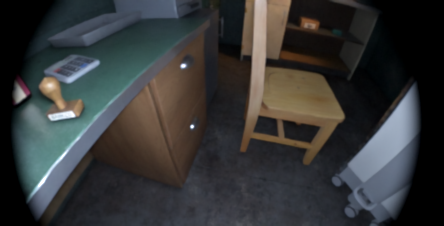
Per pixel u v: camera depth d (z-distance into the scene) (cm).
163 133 59.6
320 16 185.6
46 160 18.5
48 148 19.9
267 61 203.2
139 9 80.3
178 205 85.7
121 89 30.0
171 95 55.9
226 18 222.3
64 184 78.4
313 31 161.4
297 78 95.3
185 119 73.4
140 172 92.8
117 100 28.8
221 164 104.0
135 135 64.7
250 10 161.7
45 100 28.4
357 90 167.7
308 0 177.1
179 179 85.7
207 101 130.4
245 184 94.5
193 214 82.5
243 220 80.4
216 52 128.5
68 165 20.4
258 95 75.4
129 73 34.3
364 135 119.7
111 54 42.9
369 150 58.5
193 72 71.9
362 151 61.7
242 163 104.4
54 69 34.9
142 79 34.9
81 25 63.8
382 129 51.6
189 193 90.6
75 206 80.5
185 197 89.0
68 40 48.9
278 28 167.0
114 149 80.9
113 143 76.2
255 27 54.4
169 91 53.9
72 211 78.2
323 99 81.0
